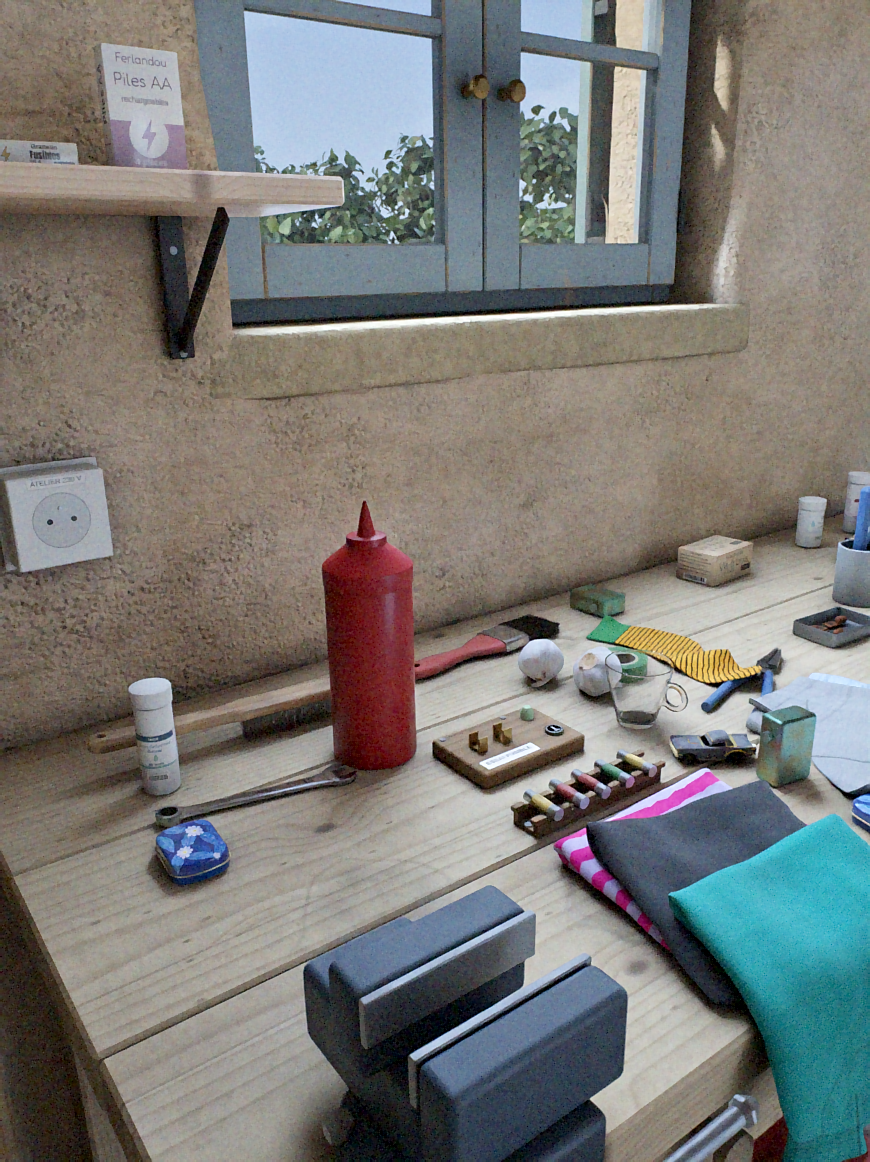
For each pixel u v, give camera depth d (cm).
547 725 86.5
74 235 81.3
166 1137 48.1
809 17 130.3
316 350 97.8
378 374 102.9
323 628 107.3
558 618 118.6
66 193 64.0
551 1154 38.5
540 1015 39.0
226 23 93.5
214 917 64.5
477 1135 36.3
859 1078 56.5
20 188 62.3
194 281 88.4
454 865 69.6
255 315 106.2
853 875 63.3
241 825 75.3
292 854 71.3
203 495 96.0
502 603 123.1
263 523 99.8
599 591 120.6
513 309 128.2
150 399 88.9
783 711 78.9
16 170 61.9
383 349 102.4
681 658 102.6
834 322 152.1
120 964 60.3
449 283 117.0
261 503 99.3
